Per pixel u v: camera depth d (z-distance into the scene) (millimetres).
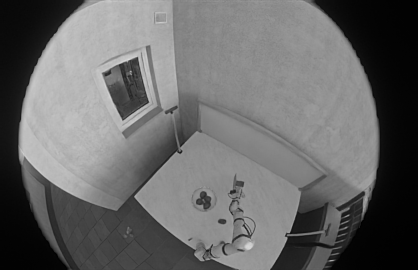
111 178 1188
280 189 1139
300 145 851
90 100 610
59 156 438
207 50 858
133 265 849
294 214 893
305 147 814
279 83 680
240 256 697
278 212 959
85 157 754
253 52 641
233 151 1502
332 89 330
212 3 423
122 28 435
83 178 770
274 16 287
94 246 807
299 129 778
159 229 1400
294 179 1095
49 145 306
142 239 1240
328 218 460
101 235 1056
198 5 481
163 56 999
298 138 833
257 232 853
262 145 1163
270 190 1147
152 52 861
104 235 1082
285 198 1054
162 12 548
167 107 1546
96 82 630
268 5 226
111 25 330
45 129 235
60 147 440
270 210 992
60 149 443
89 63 419
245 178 1264
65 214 903
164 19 642
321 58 265
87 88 529
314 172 809
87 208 1312
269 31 421
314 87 465
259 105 947
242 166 1364
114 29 385
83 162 741
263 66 676
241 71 833
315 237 448
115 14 262
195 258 1115
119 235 1185
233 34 610
